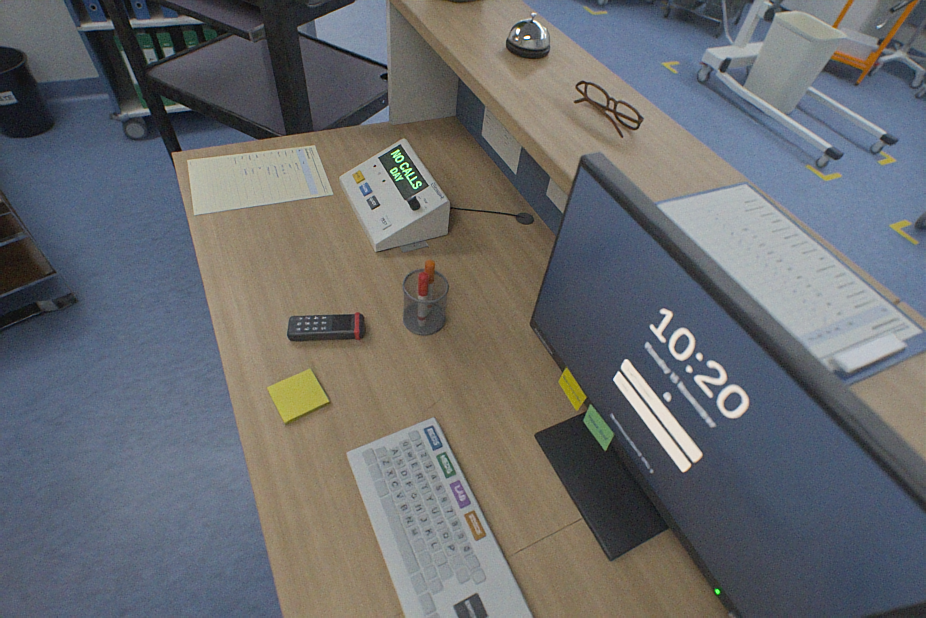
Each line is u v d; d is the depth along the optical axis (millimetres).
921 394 525
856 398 429
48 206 2084
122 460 1474
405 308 910
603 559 725
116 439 1511
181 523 1386
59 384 1600
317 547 692
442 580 670
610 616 679
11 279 1634
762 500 521
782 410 467
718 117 3259
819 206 2738
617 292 634
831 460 437
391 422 822
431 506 728
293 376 843
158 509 1402
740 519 557
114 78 2421
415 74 1301
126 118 2297
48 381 1602
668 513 676
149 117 2555
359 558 689
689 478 615
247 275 984
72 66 2474
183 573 1312
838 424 423
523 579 696
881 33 4227
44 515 1360
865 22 4024
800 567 502
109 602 1254
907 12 3447
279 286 975
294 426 799
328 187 1177
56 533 1336
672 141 795
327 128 1464
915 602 408
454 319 973
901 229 2688
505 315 994
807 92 3420
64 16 2326
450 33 956
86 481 1427
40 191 2134
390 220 1060
